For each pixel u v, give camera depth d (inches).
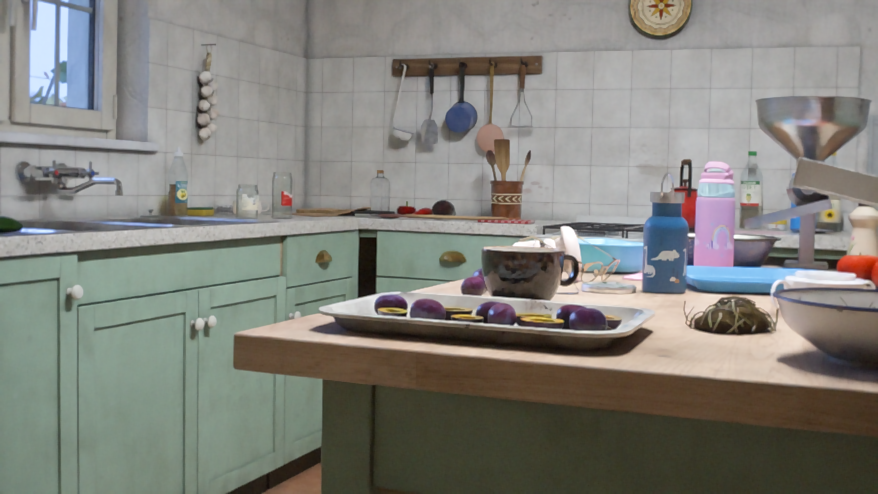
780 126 80.22
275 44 160.09
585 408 38.40
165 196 134.19
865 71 137.25
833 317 34.55
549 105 153.89
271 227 118.42
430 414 40.83
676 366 35.33
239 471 114.76
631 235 142.45
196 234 104.20
